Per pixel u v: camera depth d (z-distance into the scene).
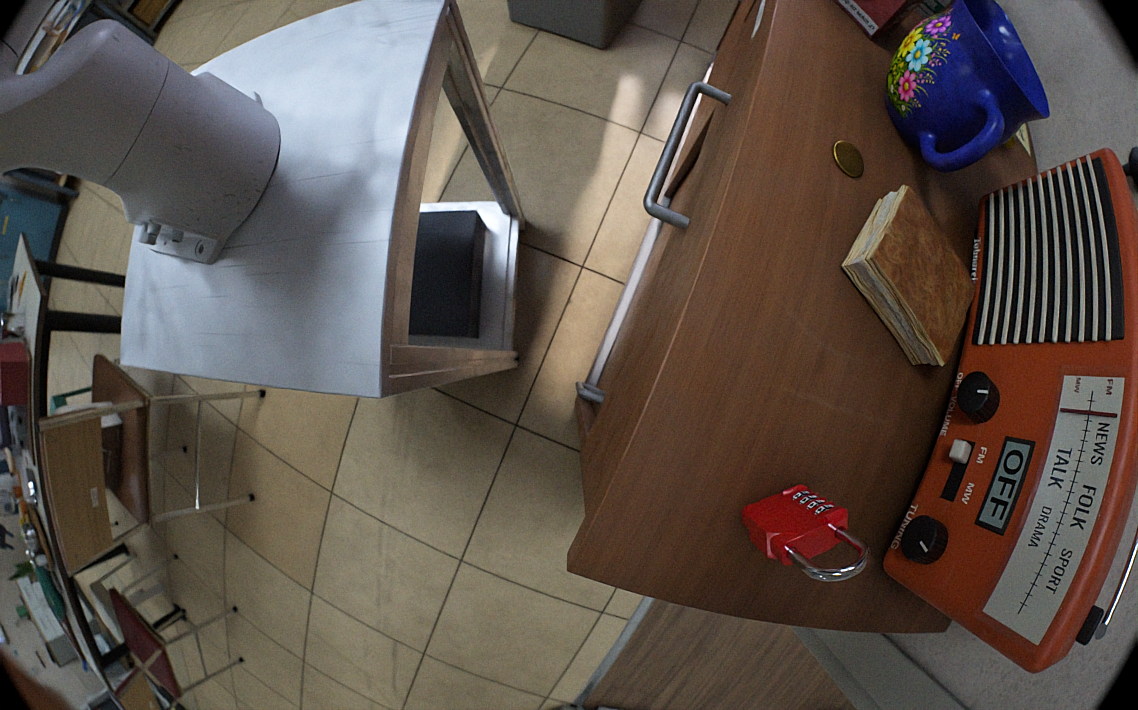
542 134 1.047
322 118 0.265
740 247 0.191
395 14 0.265
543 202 1.046
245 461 1.059
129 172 0.138
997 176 0.186
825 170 0.190
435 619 1.044
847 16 0.190
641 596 1.034
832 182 0.190
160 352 0.268
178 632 1.070
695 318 0.191
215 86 0.190
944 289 0.155
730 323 0.191
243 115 0.221
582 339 1.042
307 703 1.053
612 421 0.273
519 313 1.045
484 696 1.040
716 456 0.191
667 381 0.191
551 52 1.049
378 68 0.265
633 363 0.287
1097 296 0.059
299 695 1.054
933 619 0.185
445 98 1.054
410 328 0.798
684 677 1.029
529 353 1.044
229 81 0.269
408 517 1.047
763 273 0.191
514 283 0.909
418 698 1.044
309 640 1.053
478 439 1.045
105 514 0.429
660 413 0.191
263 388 1.058
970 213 0.187
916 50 0.125
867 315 0.189
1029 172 0.185
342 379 0.263
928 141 0.156
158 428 1.070
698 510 0.191
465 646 1.042
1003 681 0.085
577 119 1.046
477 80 0.427
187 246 0.258
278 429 1.057
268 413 1.058
